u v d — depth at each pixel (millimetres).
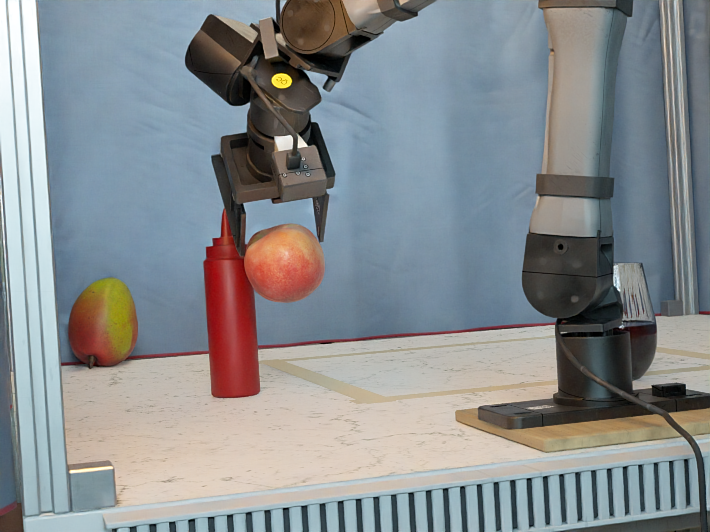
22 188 776
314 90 1090
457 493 822
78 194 1848
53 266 776
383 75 2007
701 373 1297
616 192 2114
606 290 1003
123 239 1883
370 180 1998
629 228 2132
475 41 2044
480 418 996
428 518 820
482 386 1297
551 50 984
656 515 864
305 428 1076
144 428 1134
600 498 853
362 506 805
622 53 2124
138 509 792
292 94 1085
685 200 2110
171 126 1899
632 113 2127
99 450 1022
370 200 1998
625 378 976
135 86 1890
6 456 795
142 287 1897
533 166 2063
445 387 1307
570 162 972
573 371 977
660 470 867
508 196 2071
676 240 2119
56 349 776
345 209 1975
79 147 1850
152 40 1893
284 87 1088
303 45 1079
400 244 2016
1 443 788
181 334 1904
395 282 2016
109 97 1872
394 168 2013
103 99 1867
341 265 1976
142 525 763
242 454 960
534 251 987
